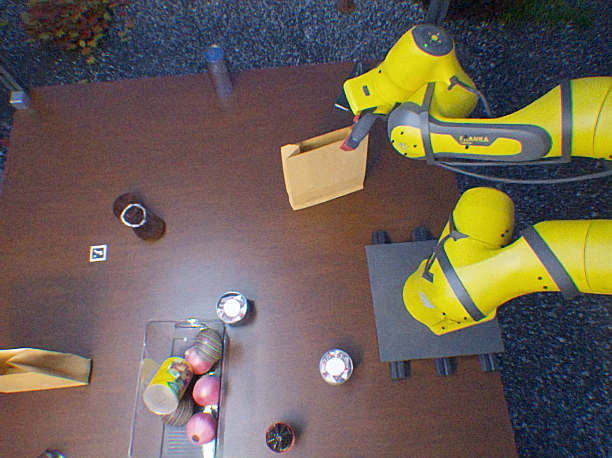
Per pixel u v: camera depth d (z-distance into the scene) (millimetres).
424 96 753
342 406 1083
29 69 2405
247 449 1055
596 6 2453
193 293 1195
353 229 1248
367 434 1060
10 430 1085
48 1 2361
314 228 1252
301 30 2450
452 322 1069
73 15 2340
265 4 2522
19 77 1391
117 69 2389
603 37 2375
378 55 2370
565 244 668
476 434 1053
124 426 1081
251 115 1394
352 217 1261
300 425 1071
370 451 1046
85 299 1197
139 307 1185
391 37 2407
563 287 673
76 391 1113
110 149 1364
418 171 1307
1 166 2188
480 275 743
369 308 1167
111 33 2478
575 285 673
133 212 1232
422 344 1095
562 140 636
